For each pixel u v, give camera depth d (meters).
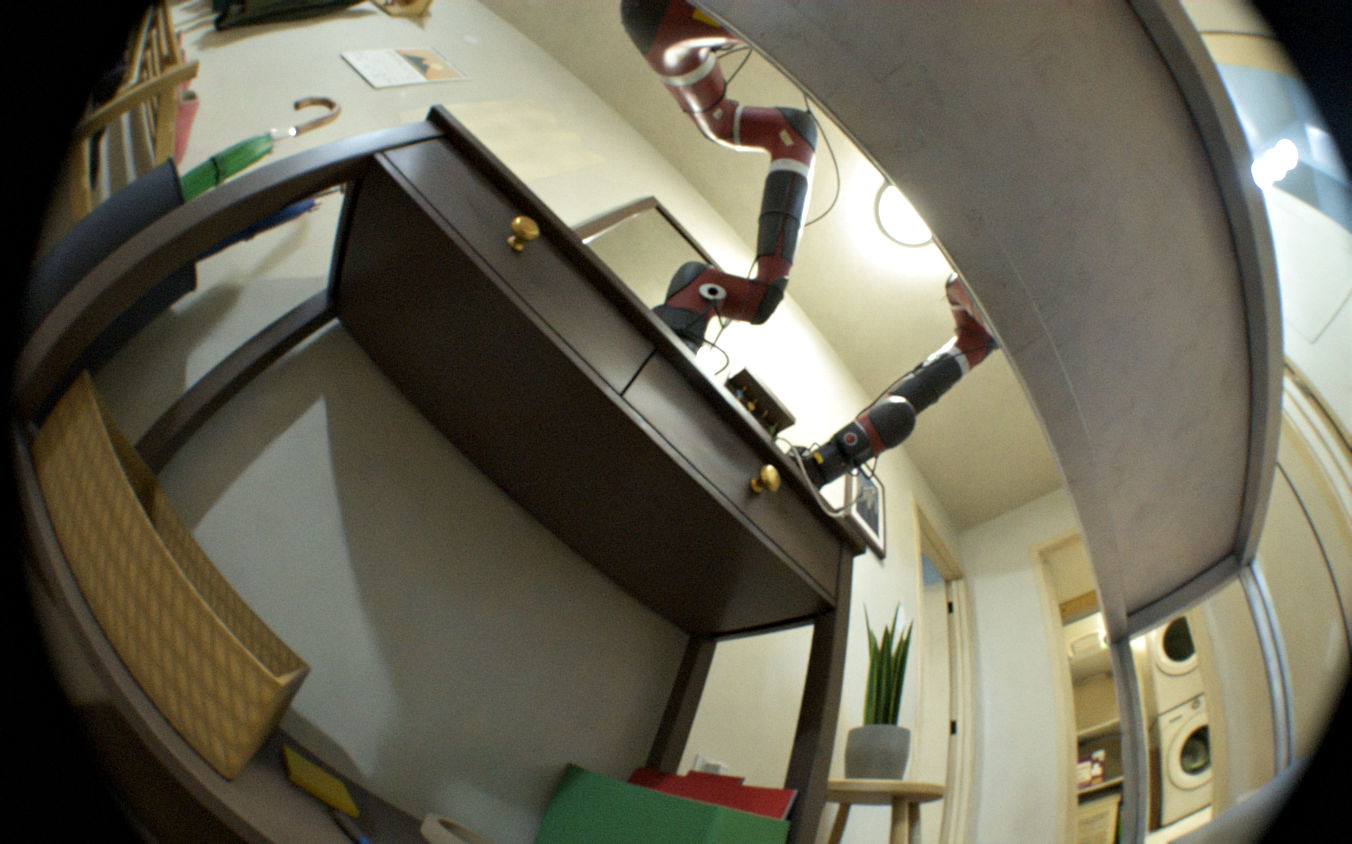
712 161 1.787
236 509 0.320
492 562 0.584
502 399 0.489
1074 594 2.505
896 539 1.751
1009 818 1.095
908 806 0.612
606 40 1.482
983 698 1.747
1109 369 0.256
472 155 0.424
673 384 0.524
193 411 0.265
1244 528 0.233
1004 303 0.234
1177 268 0.179
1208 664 0.734
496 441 0.544
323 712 0.305
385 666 0.399
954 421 2.241
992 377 2.005
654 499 0.518
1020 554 2.206
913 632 1.512
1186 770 0.782
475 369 0.471
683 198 1.731
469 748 0.419
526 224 0.408
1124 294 0.217
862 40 0.188
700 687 0.664
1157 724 1.338
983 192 0.225
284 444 0.406
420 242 0.378
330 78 0.593
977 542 2.550
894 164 0.208
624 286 0.508
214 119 0.308
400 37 0.841
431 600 0.490
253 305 0.405
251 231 0.320
